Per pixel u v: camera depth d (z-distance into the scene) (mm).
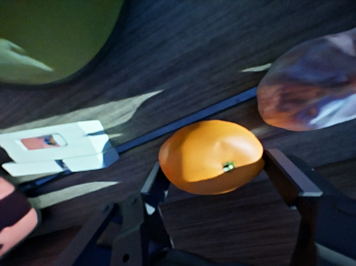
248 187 124
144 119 98
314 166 110
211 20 68
